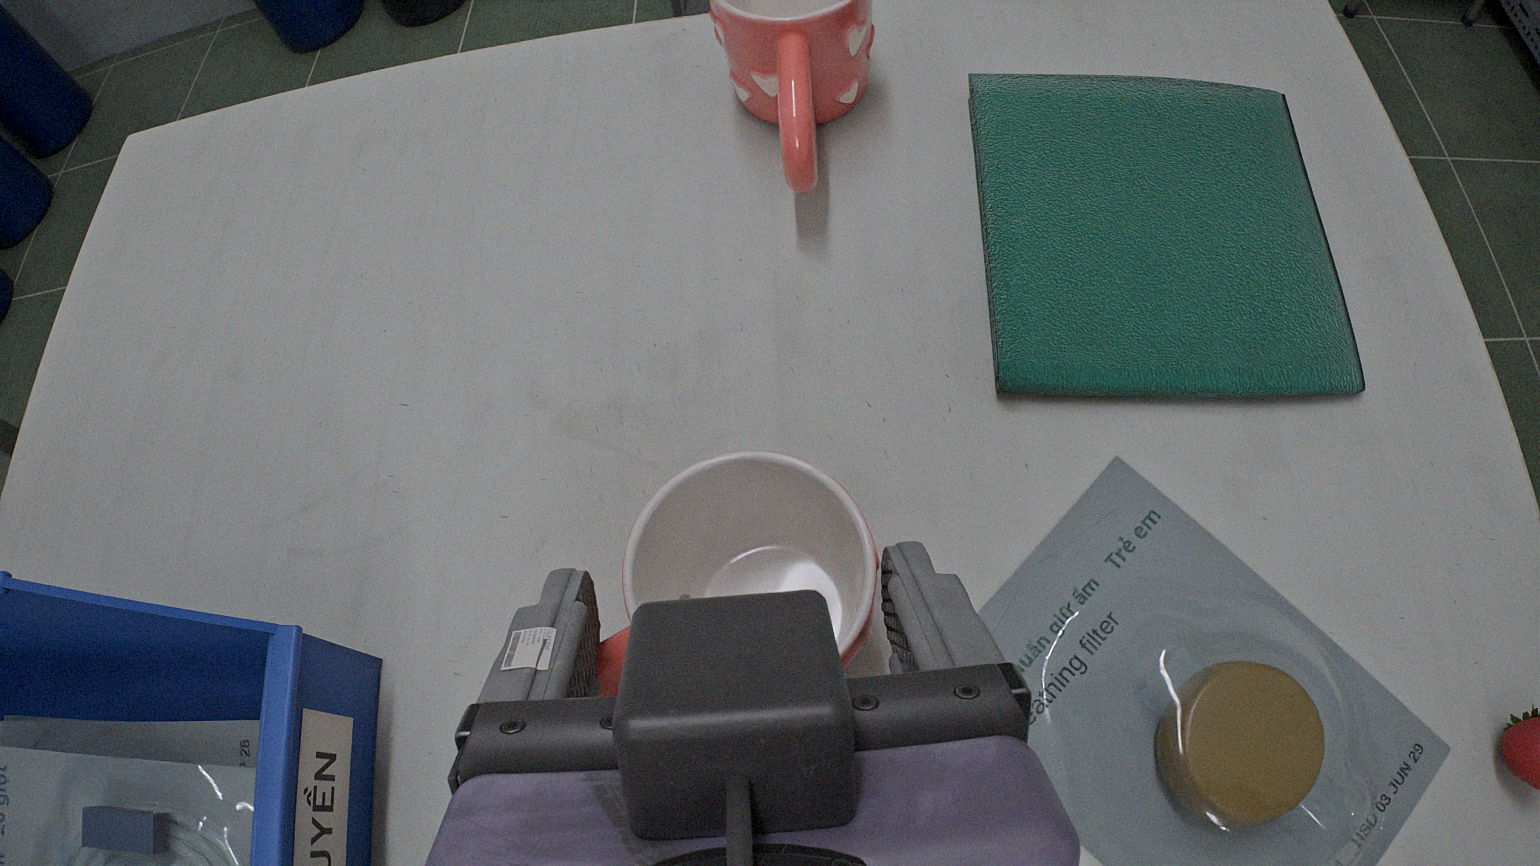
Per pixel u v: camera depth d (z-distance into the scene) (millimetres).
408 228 376
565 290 350
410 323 355
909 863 108
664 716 108
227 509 333
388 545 317
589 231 360
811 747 109
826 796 111
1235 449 288
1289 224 309
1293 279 299
